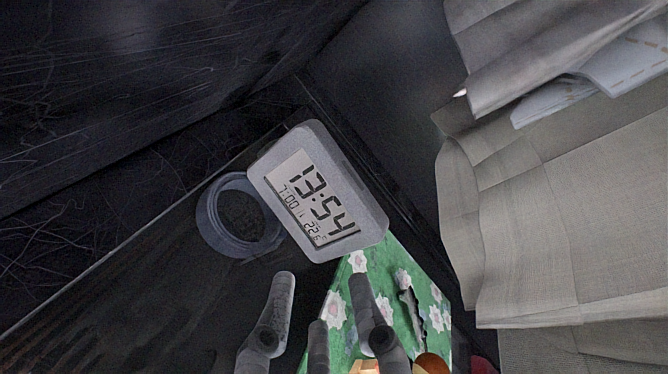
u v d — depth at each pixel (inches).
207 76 7.51
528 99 4.27
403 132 18.81
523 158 5.98
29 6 2.71
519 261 4.57
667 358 4.21
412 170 20.22
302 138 8.94
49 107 4.09
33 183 5.59
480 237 5.39
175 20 4.52
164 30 4.53
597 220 4.27
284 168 10.20
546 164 5.47
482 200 5.89
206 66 6.92
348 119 19.65
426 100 17.14
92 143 5.98
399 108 17.98
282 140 9.34
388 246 16.19
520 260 4.58
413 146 19.14
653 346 4.41
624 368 4.46
